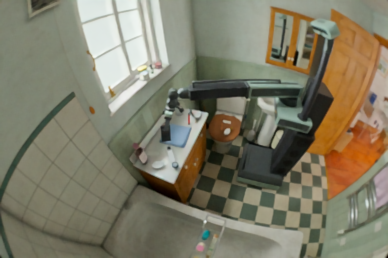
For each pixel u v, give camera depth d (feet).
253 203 4.717
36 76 0.983
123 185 3.209
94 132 2.206
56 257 0.703
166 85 4.071
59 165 1.548
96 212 2.350
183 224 4.024
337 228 2.370
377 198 0.965
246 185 5.289
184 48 4.643
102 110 2.323
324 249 2.340
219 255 3.176
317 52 3.414
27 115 0.967
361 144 5.256
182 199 4.259
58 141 1.518
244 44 4.615
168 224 4.034
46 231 1.036
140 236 3.553
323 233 2.963
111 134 2.660
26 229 0.575
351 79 2.719
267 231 2.570
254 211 4.486
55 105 1.404
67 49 1.318
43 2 0.506
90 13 1.620
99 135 2.330
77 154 1.897
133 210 3.350
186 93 2.794
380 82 3.227
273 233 2.494
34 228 0.797
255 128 7.140
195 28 4.848
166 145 3.744
